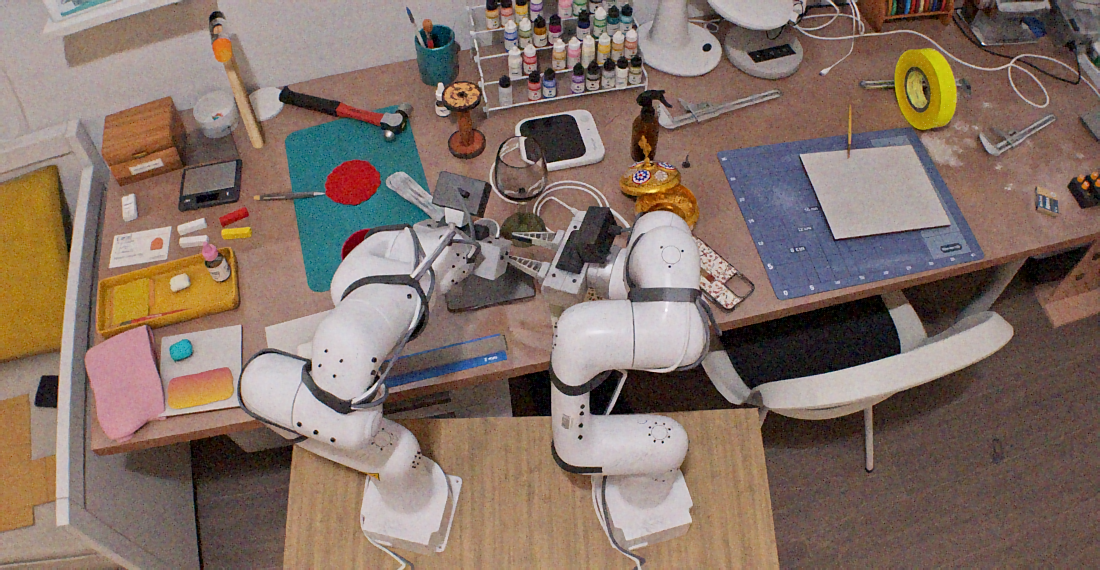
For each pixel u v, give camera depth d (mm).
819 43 1733
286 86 1592
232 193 1464
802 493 1948
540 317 1347
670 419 1091
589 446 1053
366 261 961
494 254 1123
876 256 1421
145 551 1451
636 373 2122
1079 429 2028
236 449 1979
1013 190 1523
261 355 913
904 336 1643
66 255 1590
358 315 852
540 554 1256
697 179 1509
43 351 1588
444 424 1372
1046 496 1925
